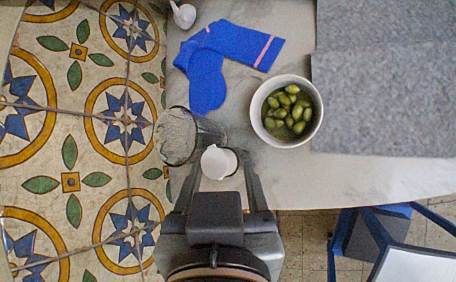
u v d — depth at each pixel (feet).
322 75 0.792
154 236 1.050
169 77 1.294
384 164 0.675
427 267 0.663
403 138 0.630
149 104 1.167
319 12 0.805
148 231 1.018
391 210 2.187
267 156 0.938
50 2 0.558
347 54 0.710
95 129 0.815
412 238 2.409
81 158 0.733
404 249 0.777
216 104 1.071
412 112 0.611
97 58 0.832
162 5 1.322
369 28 0.691
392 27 0.637
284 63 0.912
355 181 0.734
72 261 0.588
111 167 0.876
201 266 0.260
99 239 0.736
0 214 0.379
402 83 0.625
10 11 0.400
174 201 1.218
